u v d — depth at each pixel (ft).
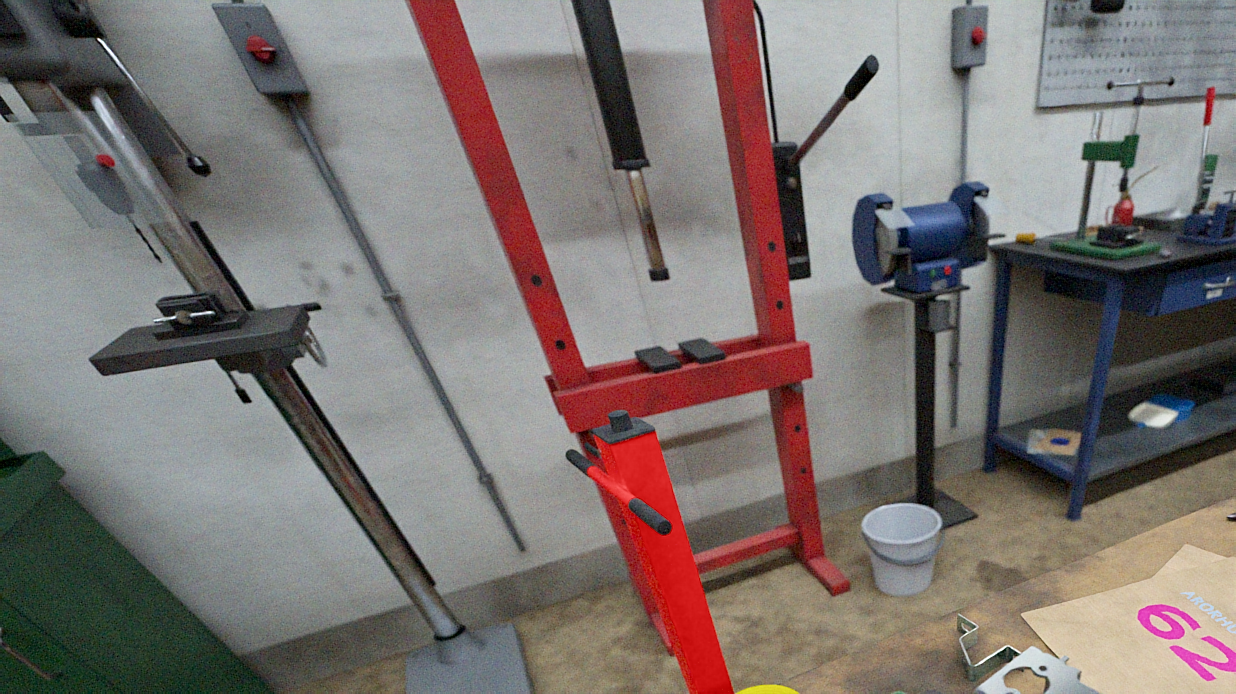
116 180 3.483
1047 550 7.969
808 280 6.944
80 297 4.495
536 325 5.012
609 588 7.805
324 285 5.077
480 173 4.356
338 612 6.481
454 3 3.872
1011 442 8.999
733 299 6.670
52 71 3.115
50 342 4.542
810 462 6.983
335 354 5.345
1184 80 7.784
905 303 7.670
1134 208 7.950
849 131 6.321
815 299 7.100
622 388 5.449
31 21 3.005
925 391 7.529
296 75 4.272
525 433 6.406
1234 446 9.996
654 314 6.378
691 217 6.065
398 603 6.721
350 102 4.606
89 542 4.821
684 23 5.261
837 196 6.607
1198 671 1.900
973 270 7.874
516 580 7.227
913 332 7.947
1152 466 9.606
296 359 5.242
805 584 7.660
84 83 3.529
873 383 8.074
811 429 8.004
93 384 4.760
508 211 4.541
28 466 4.476
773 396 6.557
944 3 6.106
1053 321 8.951
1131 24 7.068
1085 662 1.951
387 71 4.610
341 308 5.203
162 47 4.084
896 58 6.166
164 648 5.111
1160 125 8.031
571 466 6.809
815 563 7.699
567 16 4.904
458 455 6.221
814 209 6.567
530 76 4.989
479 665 6.510
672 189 5.865
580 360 5.303
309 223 4.844
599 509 7.228
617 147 4.721
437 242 5.267
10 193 4.110
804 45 5.747
